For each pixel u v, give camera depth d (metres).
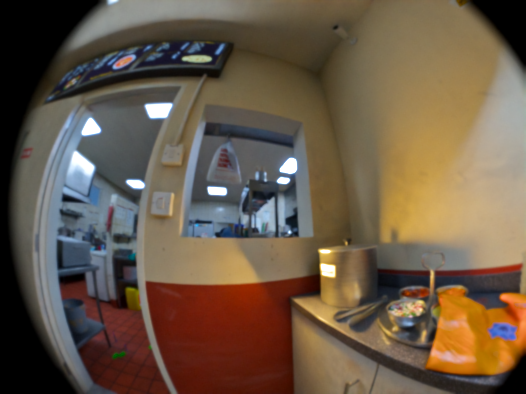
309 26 0.648
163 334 0.362
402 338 0.185
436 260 0.365
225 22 0.551
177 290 0.441
